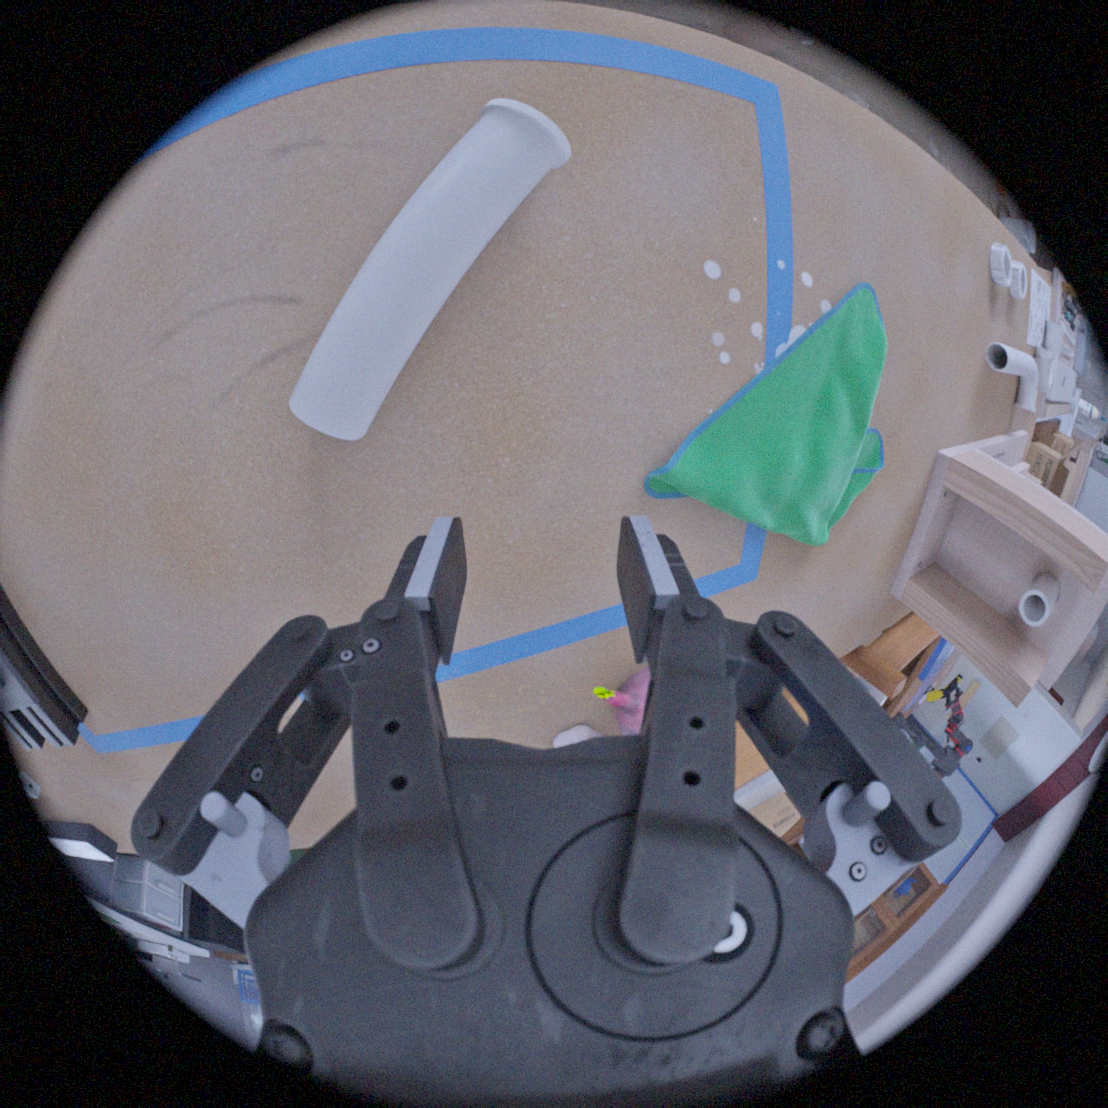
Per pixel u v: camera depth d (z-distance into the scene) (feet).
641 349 0.689
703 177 0.528
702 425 0.808
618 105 0.421
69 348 0.308
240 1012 4.441
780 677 0.238
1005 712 7.161
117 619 0.574
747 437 0.860
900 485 1.204
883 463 1.032
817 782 0.206
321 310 0.492
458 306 0.561
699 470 0.841
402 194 0.435
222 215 0.343
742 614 1.217
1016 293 0.874
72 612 0.511
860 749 0.177
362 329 0.433
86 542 0.476
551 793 0.174
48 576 0.450
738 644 0.269
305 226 0.411
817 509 1.009
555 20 0.291
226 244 0.373
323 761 0.244
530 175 0.395
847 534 1.216
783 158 0.520
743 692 0.271
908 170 0.552
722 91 0.418
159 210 0.282
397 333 0.457
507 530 0.801
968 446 1.250
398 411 0.618
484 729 1.104
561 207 0.515
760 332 0.734
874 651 2.004
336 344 0.437
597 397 0.715
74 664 0.556
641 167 0.499
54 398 0.329
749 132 0.480
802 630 0.255
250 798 0.169
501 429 0.692
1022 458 1.760
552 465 0.759
